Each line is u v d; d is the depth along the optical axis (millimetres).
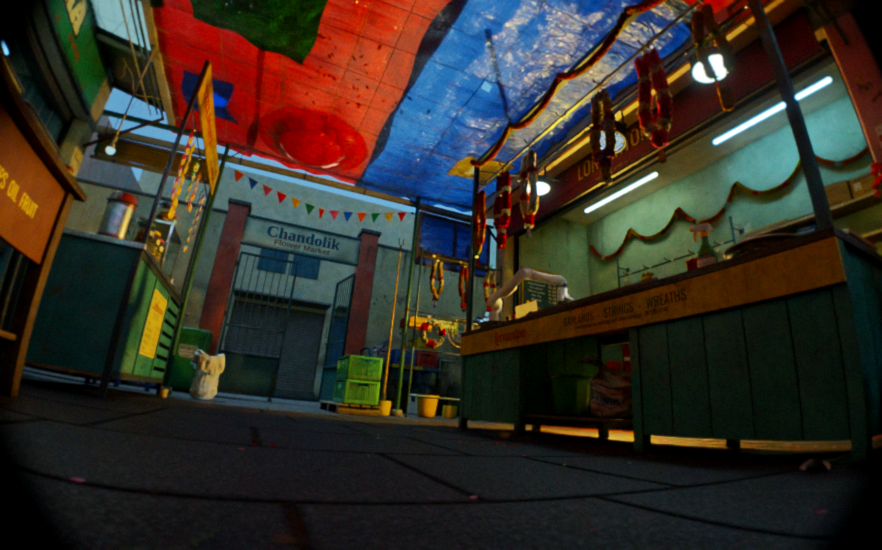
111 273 2190
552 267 5727
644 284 1873
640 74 2103
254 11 2810
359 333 6959
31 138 1018
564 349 2866
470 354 3271
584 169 4254
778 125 3753
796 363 1243
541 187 3911
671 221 4784
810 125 3510
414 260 5230
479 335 3176
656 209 5087
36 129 997
